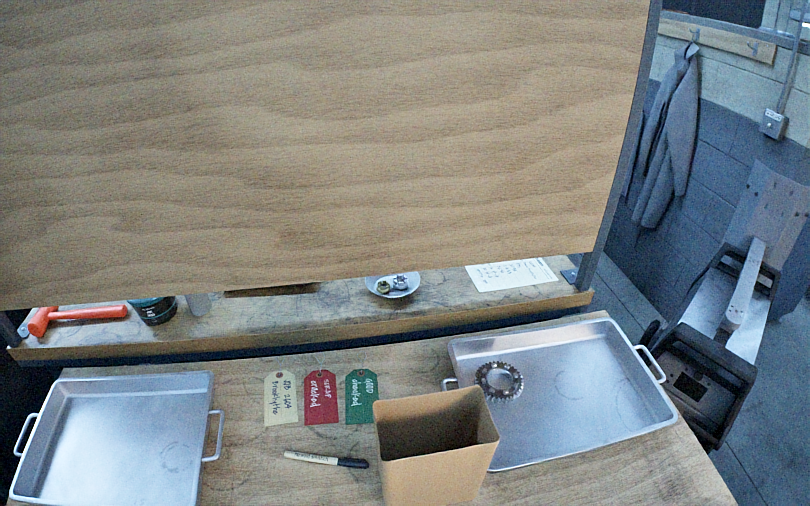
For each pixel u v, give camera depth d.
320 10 0.482
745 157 1.368
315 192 0.644
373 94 0.565
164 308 0.800
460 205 0.704
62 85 0.455
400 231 0.715
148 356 0.792
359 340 0.856
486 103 0.599
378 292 0.906
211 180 0.598
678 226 1.861
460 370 0.724
